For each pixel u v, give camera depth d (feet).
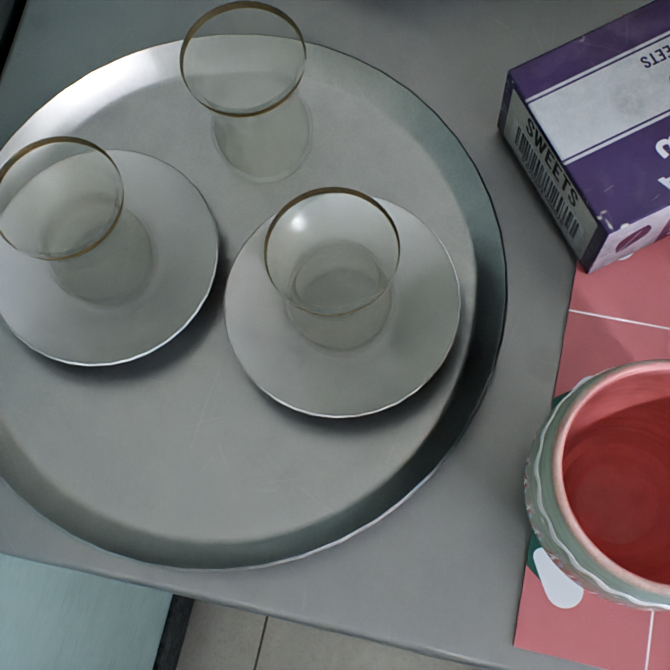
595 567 1.102
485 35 1.663
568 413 1.138
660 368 1.150
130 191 1.569
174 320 1.483
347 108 1.625
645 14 1.456
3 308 1.498
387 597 1.402
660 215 1.391
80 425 1.492
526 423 1.464
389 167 1.588
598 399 1.296
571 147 1.401
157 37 1.702
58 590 2.639
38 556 1.451
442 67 1.651
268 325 1.490
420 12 1.684
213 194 1.593
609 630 1.362
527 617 1.373
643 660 1.348
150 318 1.503
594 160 1.393
